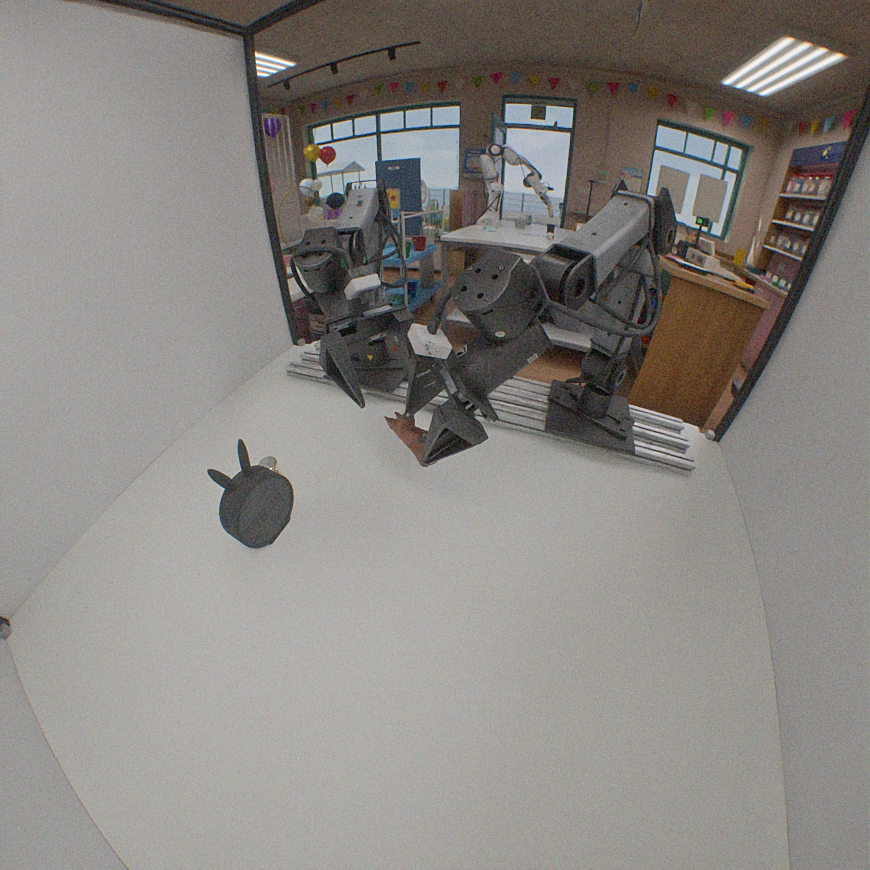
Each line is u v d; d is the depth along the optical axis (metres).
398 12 1.421
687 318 1.371
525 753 0.244
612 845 0.148
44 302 0.280
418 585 0.412
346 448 0.609
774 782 0.143
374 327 0.433
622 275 0.342
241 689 0.284
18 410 0.275
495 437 0.631
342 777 0.222
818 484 0.281
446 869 0.149
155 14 0.197
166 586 0.371
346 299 0.415
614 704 0.272
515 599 0.393
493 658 0.334
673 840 0.136
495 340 0.308
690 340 1.434
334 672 0.317
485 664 0.329
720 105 1.774
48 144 0.189
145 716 0.225
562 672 0.313
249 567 0.416
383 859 0.156
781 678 0.225
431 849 0.166
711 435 0.609
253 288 0.731
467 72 2.582
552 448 0.607
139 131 0.303
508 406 0.695
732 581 0.365
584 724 0.260
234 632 0.339
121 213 0.350
